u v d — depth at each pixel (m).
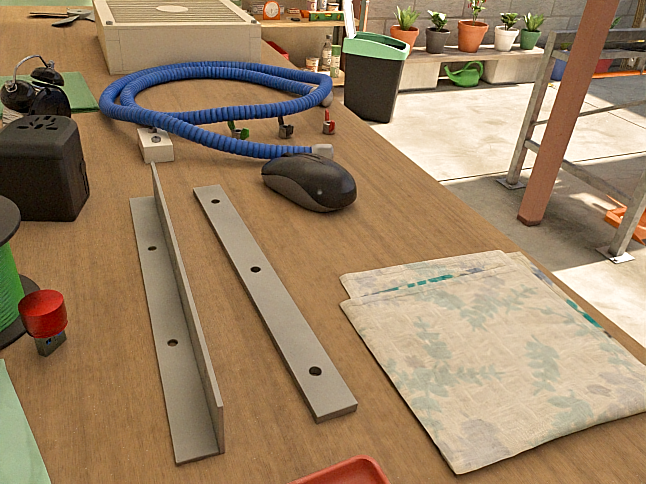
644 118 3.448
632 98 3.800
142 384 0.302
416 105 3.335
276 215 0.466
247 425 0.284
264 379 0.311
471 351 0.337
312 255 0.420
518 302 0.382
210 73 0.759
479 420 0.293
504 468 0.275
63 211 0.426
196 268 0.395
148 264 0.389
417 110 3.259
